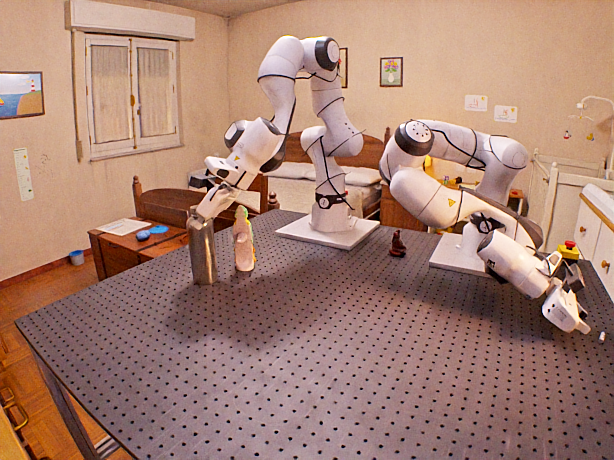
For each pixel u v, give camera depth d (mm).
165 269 1021
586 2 2139
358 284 936
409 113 3248
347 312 802
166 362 617
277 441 457
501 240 727
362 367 617
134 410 491
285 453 436
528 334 676
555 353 606
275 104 991
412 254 1131
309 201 2616
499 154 888
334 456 431
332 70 1070
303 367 620
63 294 2268
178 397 532
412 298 857
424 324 744
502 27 2556
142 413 488
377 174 3311
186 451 427
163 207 2397
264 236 1307
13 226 2312
